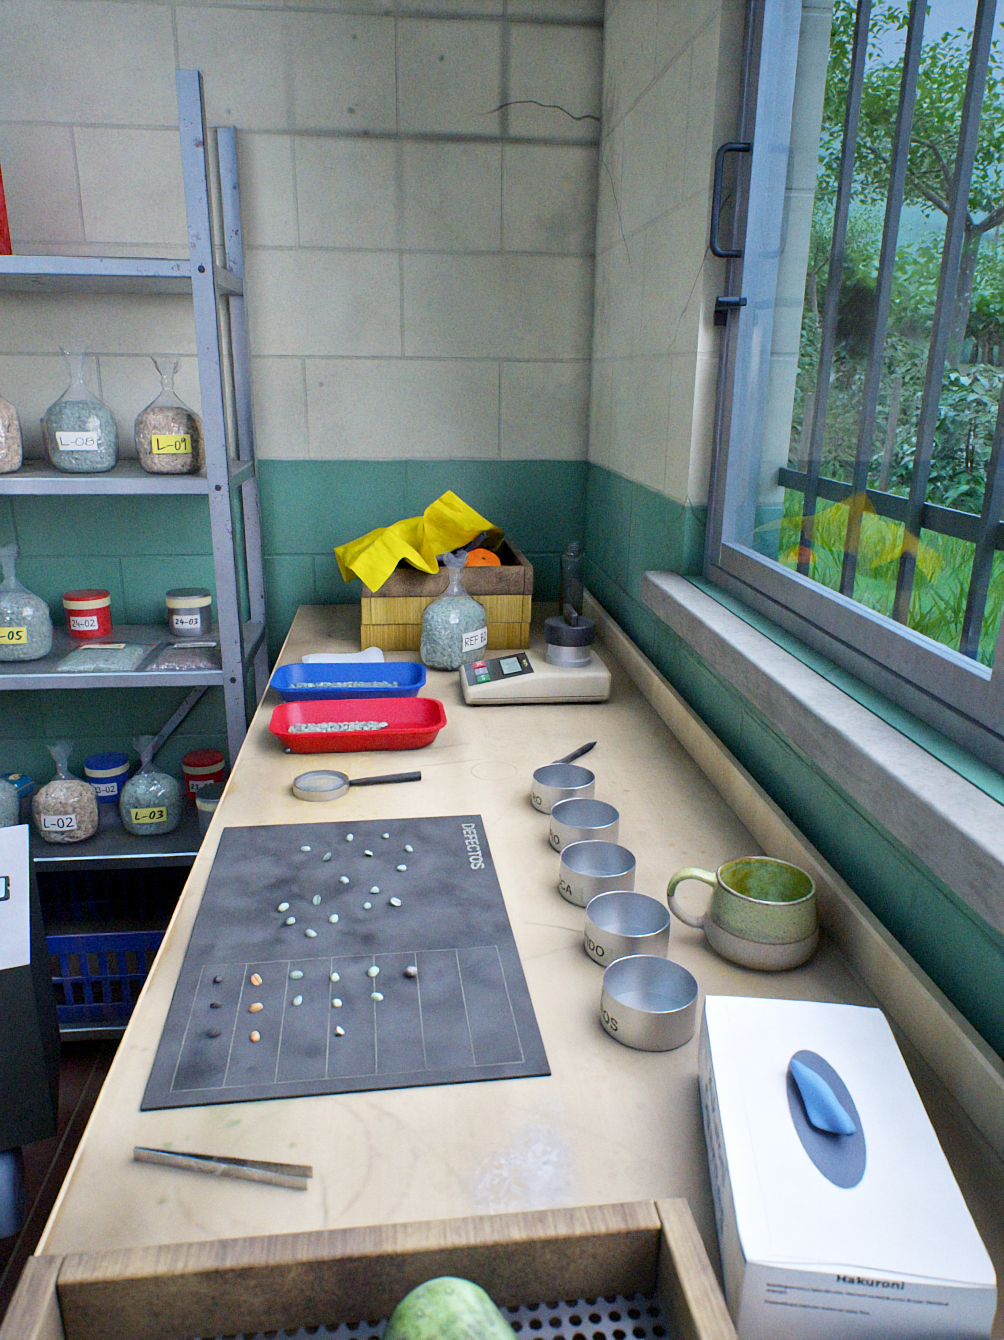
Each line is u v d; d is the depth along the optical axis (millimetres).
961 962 699
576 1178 591
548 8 1778
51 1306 407
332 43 1760
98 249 1824
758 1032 624
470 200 1863
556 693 1423
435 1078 670
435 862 965
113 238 1821
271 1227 555
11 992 1353
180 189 1807
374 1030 718
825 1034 623
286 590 2057
